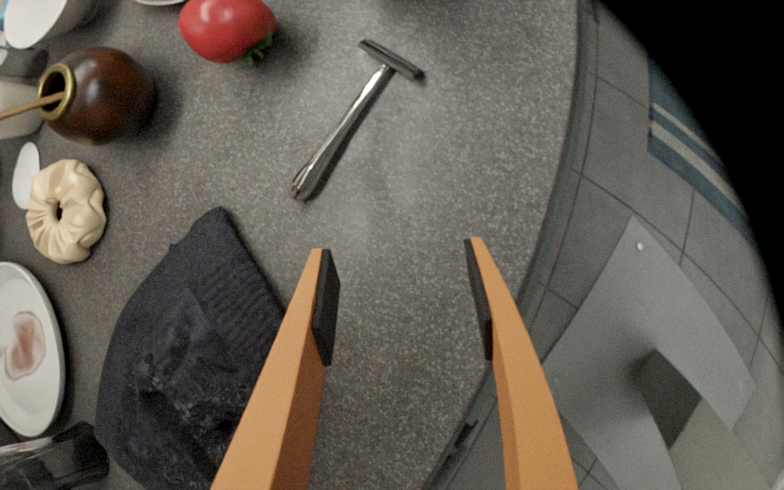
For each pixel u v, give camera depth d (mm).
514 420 66
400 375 285
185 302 369
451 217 225
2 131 416
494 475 1043
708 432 269
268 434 88
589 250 687
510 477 71
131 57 290
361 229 269
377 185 250
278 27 239
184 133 332
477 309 95
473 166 201
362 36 205
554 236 744
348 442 328
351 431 324
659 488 675
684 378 399
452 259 235
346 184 264
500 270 215
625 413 722
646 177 479
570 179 650
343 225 277
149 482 468
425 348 267
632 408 704
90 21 344
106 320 469
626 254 606
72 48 373
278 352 100
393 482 311
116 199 408
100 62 278
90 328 491
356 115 233
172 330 386
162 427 427
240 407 358
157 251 395
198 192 346
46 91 308
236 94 288
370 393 305
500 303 82
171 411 433
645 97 352
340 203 272
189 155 338
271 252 322
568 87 128
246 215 325
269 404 92
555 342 832
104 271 449
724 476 203
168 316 386
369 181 252
